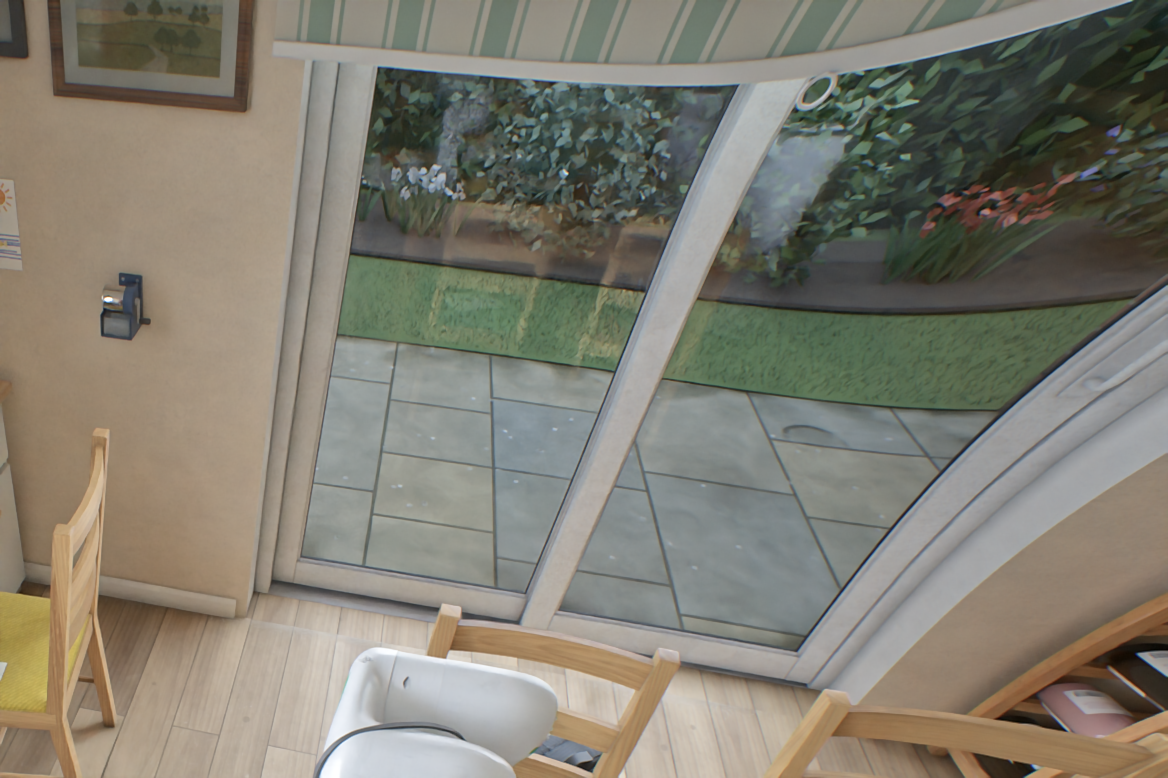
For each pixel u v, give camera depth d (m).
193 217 1.957
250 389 2.216
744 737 2.469
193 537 2.594
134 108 1.827
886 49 1.504
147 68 1.759
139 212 1.977
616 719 2.505
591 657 1.398
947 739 1.319
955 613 2.190
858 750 2.445
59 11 1.721
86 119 1.864
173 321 2.139
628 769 2.374
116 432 2.401
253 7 1.655
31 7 1.741
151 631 2.715
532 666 2.652
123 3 1.690
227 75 1.734
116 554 2.714
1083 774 1.303
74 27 1.738
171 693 2.527
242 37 1.678
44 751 2.359
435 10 1.563
